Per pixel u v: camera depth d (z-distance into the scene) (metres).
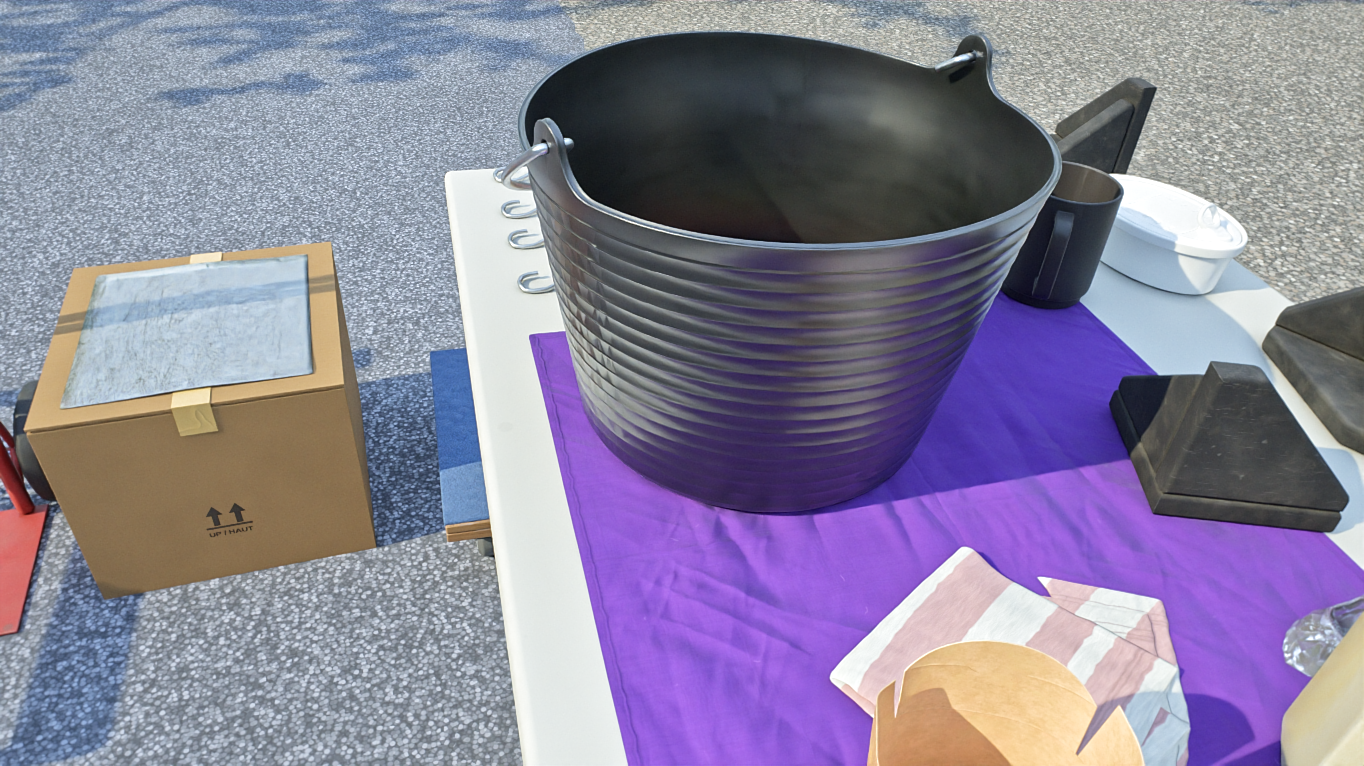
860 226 0.773
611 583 0.589
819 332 0.514
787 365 0.532
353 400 1.584
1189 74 3.681
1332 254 2.573
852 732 0.516
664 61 0.720
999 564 0.619
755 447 0.585
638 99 0.719
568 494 0.649
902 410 0.595
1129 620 0.582
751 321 0.511
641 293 0.525
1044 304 0.864
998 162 0.659
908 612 0.568
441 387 1.702
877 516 0.647
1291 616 0.597
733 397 0.555
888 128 0.734
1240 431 0.611
